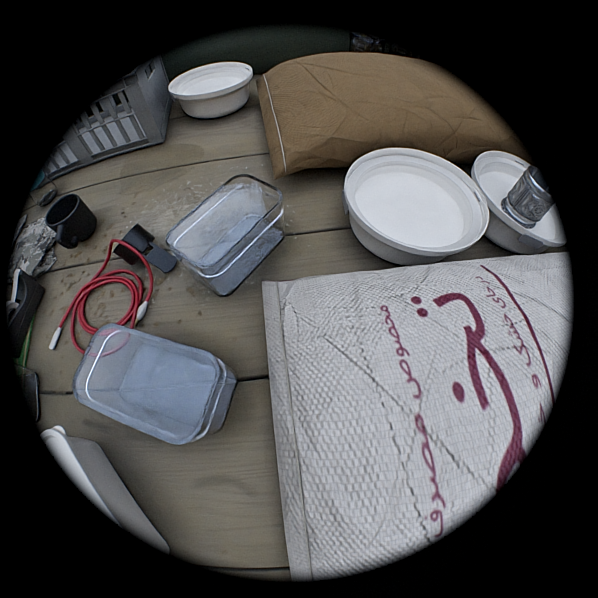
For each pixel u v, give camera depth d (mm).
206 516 275
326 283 284
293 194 488
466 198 385
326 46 665
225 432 317
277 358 284
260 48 657
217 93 540
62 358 365
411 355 213
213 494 286
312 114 412
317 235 444
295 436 235
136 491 286
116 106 667
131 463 301
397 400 199
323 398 224
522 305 224
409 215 399
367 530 170
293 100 437
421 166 421
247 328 376
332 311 255
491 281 247
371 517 173
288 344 272
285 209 472
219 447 310
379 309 242
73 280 427
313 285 287
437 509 161
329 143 411
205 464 301
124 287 415
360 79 415
